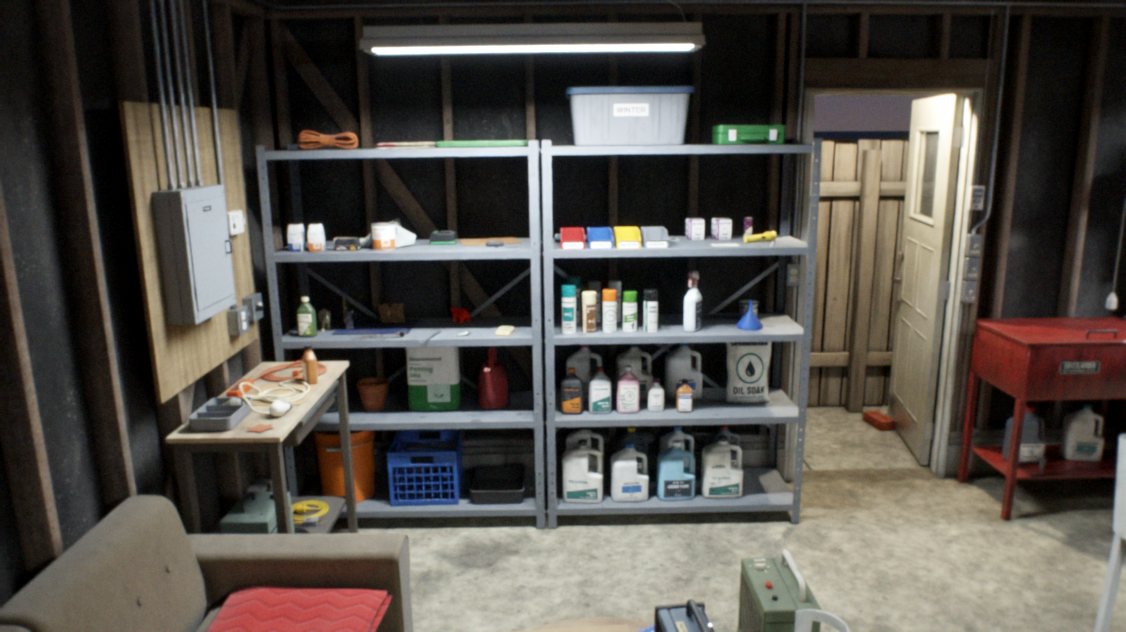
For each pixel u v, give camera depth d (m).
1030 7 3.795
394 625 2.548
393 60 3.903
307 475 4.304
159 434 2.884
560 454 4.294
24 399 2.010
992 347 3.938
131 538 2.187
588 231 3.620
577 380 3.767
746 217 4.103
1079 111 4.000
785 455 4.309
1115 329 3.857
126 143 2.496
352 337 3.688
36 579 1.938
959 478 4.285
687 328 3.706
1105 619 2.734
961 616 3.087
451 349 3.799
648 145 3.525
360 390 3.830
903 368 4.912
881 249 5.270
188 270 2.702
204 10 3.017
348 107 3.952
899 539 3.695
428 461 4.294
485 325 3.892
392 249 3.615
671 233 4.117
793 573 2.739
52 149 2.259
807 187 3.980
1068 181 4.079
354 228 4.090
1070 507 3.968
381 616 2.378
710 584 3.353
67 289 2.339
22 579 2.102
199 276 2.767
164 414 2.875
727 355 3.890
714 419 3.742
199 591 2.433
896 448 4.771
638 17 3.871
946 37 3.824
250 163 3.806
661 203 4.081
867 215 5.087
